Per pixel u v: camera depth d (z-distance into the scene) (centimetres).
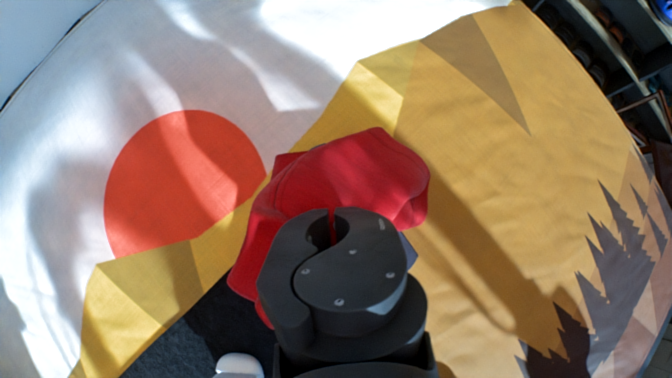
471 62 31.3
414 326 9.0
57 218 25.7
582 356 26.7
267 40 30.1
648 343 27.4
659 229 30.3
